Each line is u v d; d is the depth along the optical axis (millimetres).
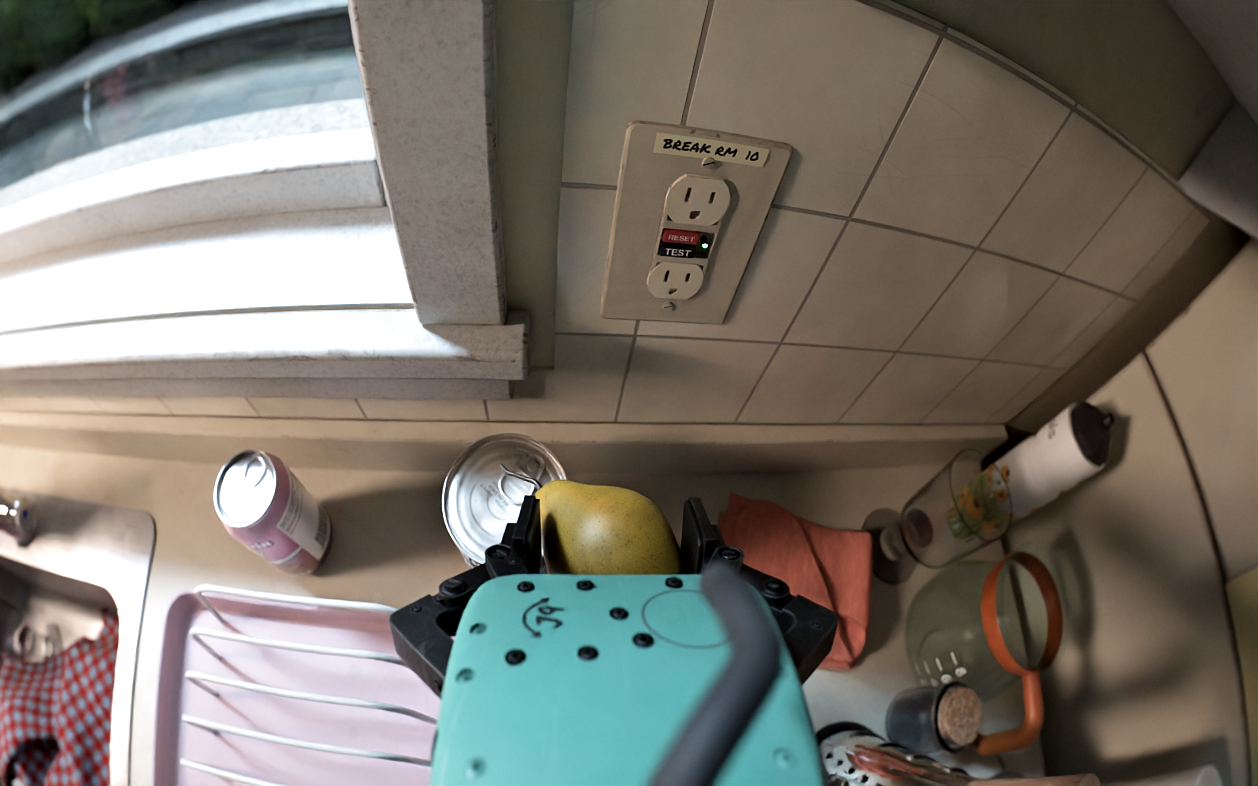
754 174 233
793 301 316
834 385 404
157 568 344
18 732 240
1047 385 436
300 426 379
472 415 400
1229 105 148
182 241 290
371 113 176
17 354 218
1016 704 411
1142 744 278
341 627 363
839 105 202
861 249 279
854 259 286
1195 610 254
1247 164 145
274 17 2153
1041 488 379
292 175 291
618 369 364
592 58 182
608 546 211
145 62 2022
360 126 368
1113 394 373
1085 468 333
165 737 273
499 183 224
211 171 277
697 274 286
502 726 99
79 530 329
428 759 331
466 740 96
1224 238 244
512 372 301
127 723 269
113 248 277
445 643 146
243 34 2174
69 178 306
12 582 351
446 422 404
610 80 191
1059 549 436
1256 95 87
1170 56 142
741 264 284
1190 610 259
